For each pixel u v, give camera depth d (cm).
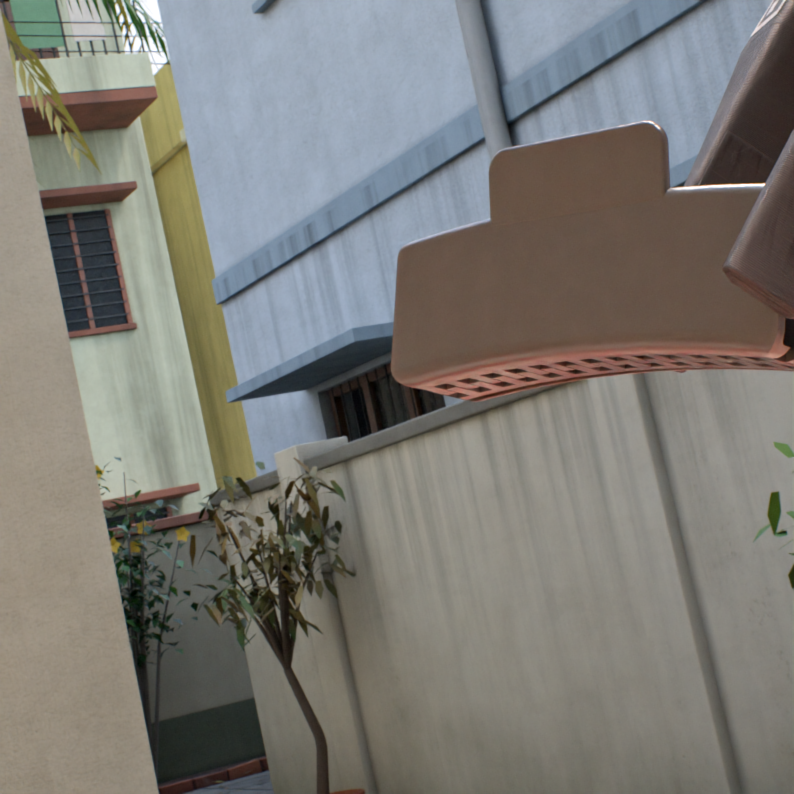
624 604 566.7
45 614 427.6
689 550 533.2
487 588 639.6
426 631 684.6
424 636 686.6
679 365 38.8
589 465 572.0
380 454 696.1
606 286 38.1
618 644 573.0
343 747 755.2
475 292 40.4
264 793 1064.6
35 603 427.1
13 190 441.4
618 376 543.9
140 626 1205.8
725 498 514.8
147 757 431.8
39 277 440.4
